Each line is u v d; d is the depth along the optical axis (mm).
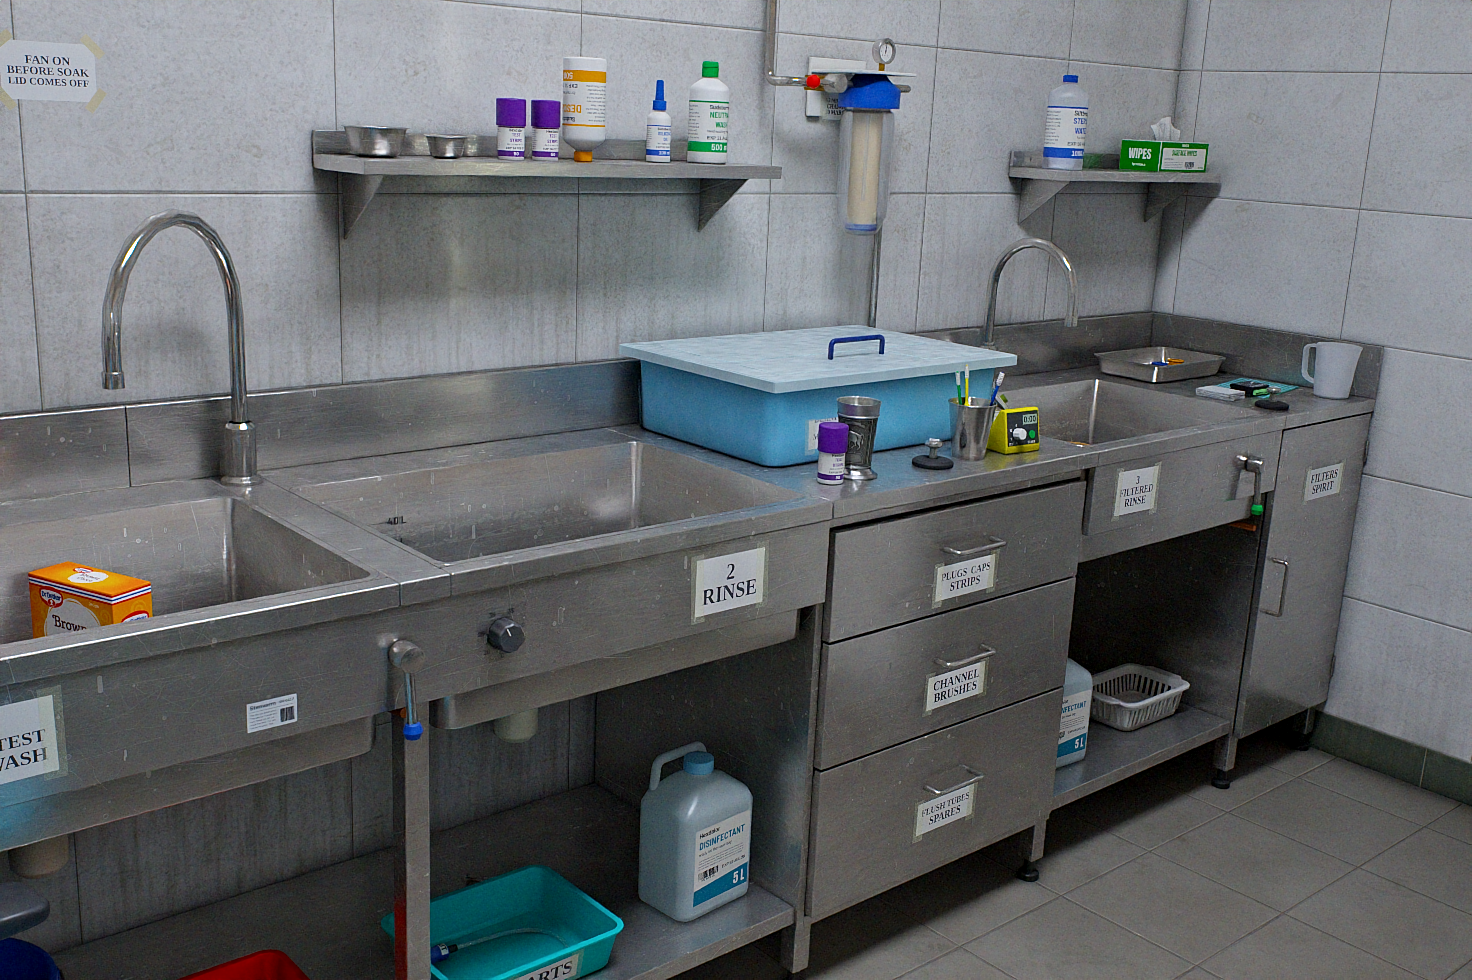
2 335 1992
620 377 2678
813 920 2469
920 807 2570
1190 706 3377
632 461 2581
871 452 2387
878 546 2344
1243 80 3509
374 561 1847
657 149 2505
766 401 2399
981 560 2530
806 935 2470
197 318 2161
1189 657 3365
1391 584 3395
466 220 2418
